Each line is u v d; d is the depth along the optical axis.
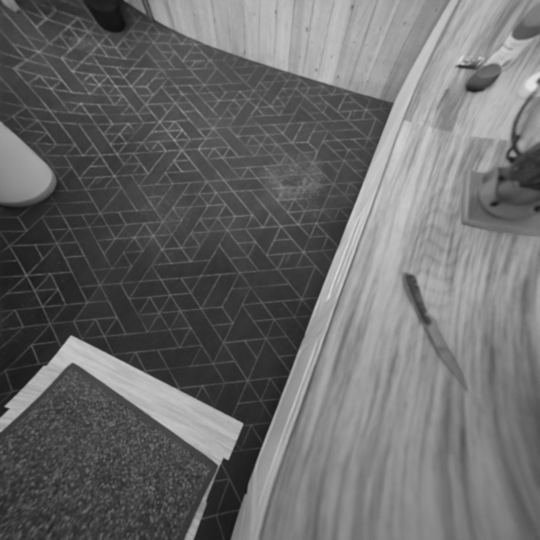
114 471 1.193
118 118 2.004
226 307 1.479
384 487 0.445
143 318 1.449
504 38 0.865
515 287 0.577
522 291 0.574
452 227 0.631
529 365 0.521
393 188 0.671
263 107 2.077
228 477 1.193
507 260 0.600
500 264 0.597
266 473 0.752
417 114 0.784
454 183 0.679
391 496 0.442
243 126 1.997
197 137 1.948
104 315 1.452
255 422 1.274
